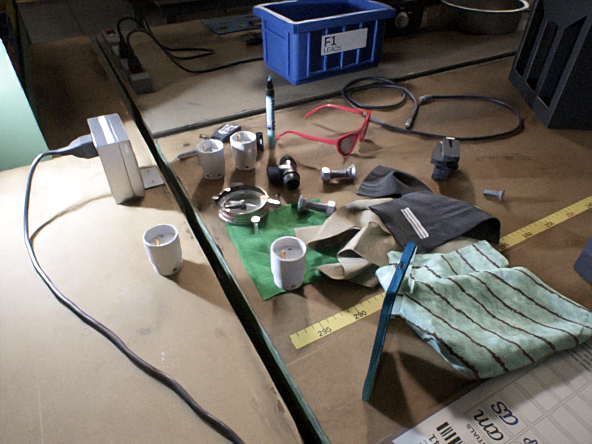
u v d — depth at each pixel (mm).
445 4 1398
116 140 607
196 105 940
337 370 443
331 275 527
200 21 1455
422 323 441
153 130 850
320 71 1026
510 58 1188
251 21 1425
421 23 1407
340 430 395
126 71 1016
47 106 936
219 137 805
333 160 764
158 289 527
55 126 862
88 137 652
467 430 391
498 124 875
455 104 949
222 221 630
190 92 996
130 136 830
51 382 431
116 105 940
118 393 422
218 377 436
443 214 608
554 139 827
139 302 511
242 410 409
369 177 715
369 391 395
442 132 847
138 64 990
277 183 707
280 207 651
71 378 434
